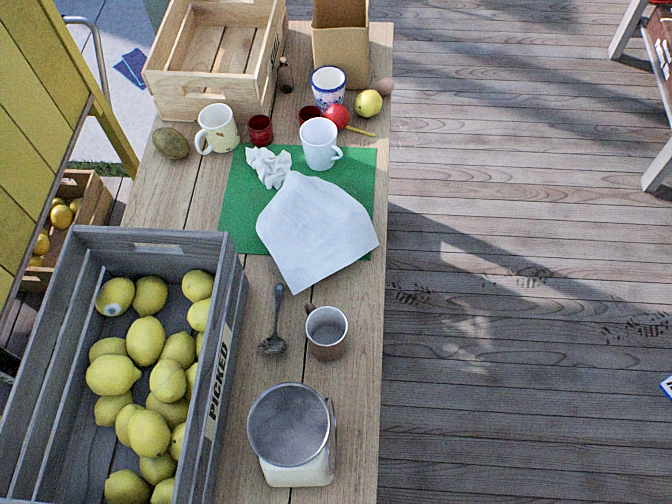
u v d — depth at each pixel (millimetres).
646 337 1929
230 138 1302
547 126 2425
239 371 1064
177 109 1353
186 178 1302
